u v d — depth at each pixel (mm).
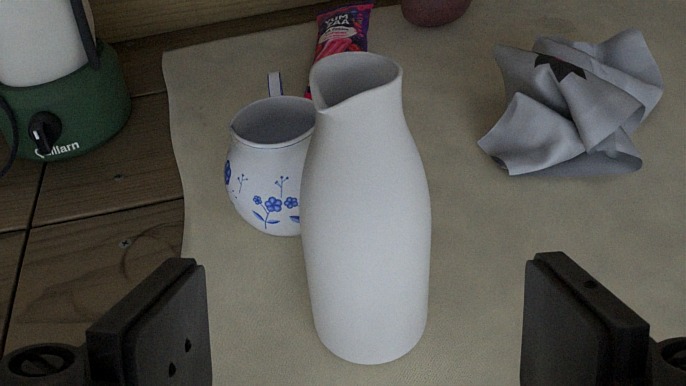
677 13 501
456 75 440
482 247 281
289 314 257
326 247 195
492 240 284
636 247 263
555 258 96
